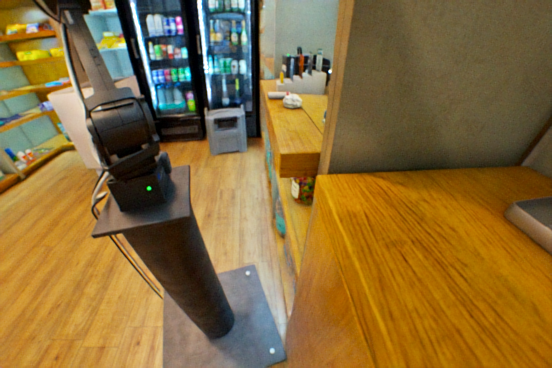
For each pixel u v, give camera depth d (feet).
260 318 2.809
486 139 0.859
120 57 6.721
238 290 3.160
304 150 0.941
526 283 0.407
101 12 4.980
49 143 6.875
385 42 0.568
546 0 0.508
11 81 5.631
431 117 0.751
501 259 0.468
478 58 0.617
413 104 0.709
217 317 2.155
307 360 1.065
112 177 0.961
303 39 2.335
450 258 0.479
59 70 6.242
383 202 0.666
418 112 0.732
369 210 0.634
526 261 0.458
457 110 0.743
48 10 0.901
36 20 5.232
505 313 0.355
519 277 0.421
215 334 2.415
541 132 0.880
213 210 4.704
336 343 0.606
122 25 4.926
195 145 7.344
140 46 5.489
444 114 0.748
